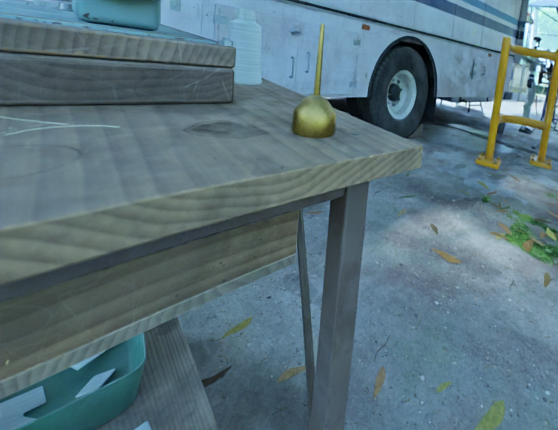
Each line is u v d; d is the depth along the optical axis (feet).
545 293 4.580
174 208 0.574
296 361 3.039
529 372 3.336
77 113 0.880
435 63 11.622
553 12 80.865
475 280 4.605
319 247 4.732
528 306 4.267
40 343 0.665
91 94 0.951
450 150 10.964
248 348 3.088
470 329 3.739
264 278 3.964
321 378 1.198
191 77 1.129
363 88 9.147
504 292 4.457
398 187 7.303
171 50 1.073
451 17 11.933
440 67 11.902
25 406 1.840
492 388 3.104
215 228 0.779
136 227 0.538
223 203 0.638
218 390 2.719
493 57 15.087
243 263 0.953
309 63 7.465
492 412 2.875
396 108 11.247
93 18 1.061
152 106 1.046
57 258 0.478
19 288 0.561
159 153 0.716
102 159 0.651
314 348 3.191
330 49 7.997
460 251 5.251
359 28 8.686
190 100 1.138
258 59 1.748
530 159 11.105
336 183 0.857
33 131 0.732
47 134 0.727
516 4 16.125
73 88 0.924
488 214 6.736
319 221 5.403
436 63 11.669
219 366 2.898
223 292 0.921
